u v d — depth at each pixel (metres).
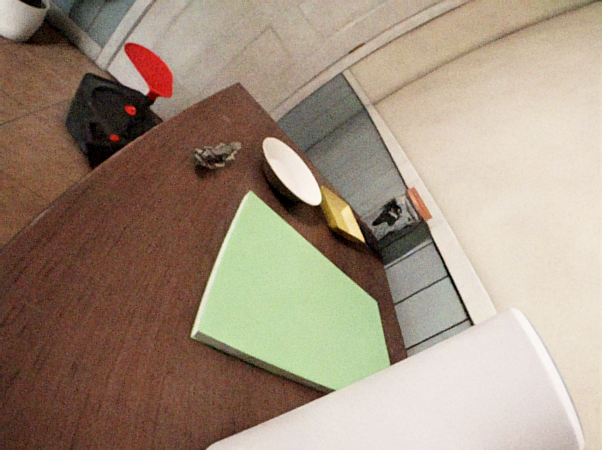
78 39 0.551
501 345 0.064
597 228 0.400
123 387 0.087
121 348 0.092
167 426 0.098
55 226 0.075
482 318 0.408
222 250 0.179
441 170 0.674
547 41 0.858
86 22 0.526
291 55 1.007
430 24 1.024
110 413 0.077
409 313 0.493
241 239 0.194
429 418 0.063
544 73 0.718
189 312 0.137
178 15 0.684
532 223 0.466
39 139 0.442
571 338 0.348
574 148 0.502
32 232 0.065
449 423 0.061
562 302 0.377
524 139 0.589
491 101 0.756
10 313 0.052
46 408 0.055
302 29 0.919
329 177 1.001
